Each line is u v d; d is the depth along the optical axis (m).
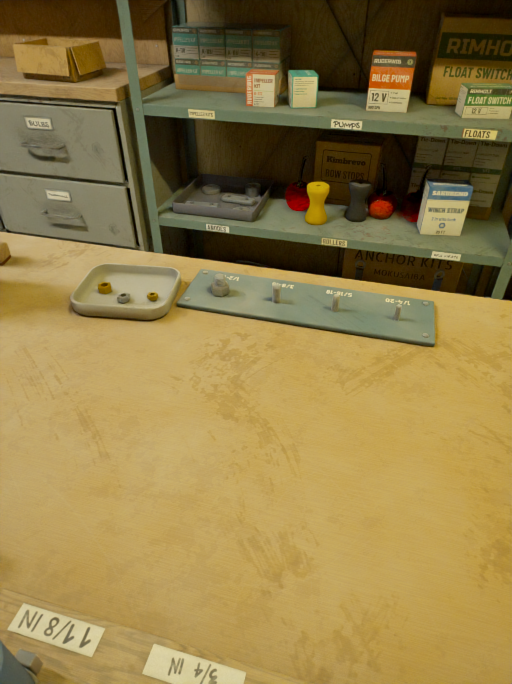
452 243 1.529
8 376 0.454
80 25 1.728
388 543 0.326
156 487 0.360
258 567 0.313
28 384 0.446
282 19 1.572
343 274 1.944
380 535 0.330
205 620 0.288
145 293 0.561
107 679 0.239
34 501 0.350
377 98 1.370
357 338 0.500
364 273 1.915
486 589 0.302
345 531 0.333
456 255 1.490
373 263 1.879
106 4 1.665
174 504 0.349
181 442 0.393
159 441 0.394
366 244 1.545
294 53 1.622
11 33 1.808
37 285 0.579
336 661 0.271
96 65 1.538
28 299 0.556
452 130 1.285
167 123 1.795
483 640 0.280
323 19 1.543
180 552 0.321
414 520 0.339
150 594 0.300
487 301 0.554
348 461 0.379
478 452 0.386
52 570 0.311
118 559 0.317
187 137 1.885
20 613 0.262
